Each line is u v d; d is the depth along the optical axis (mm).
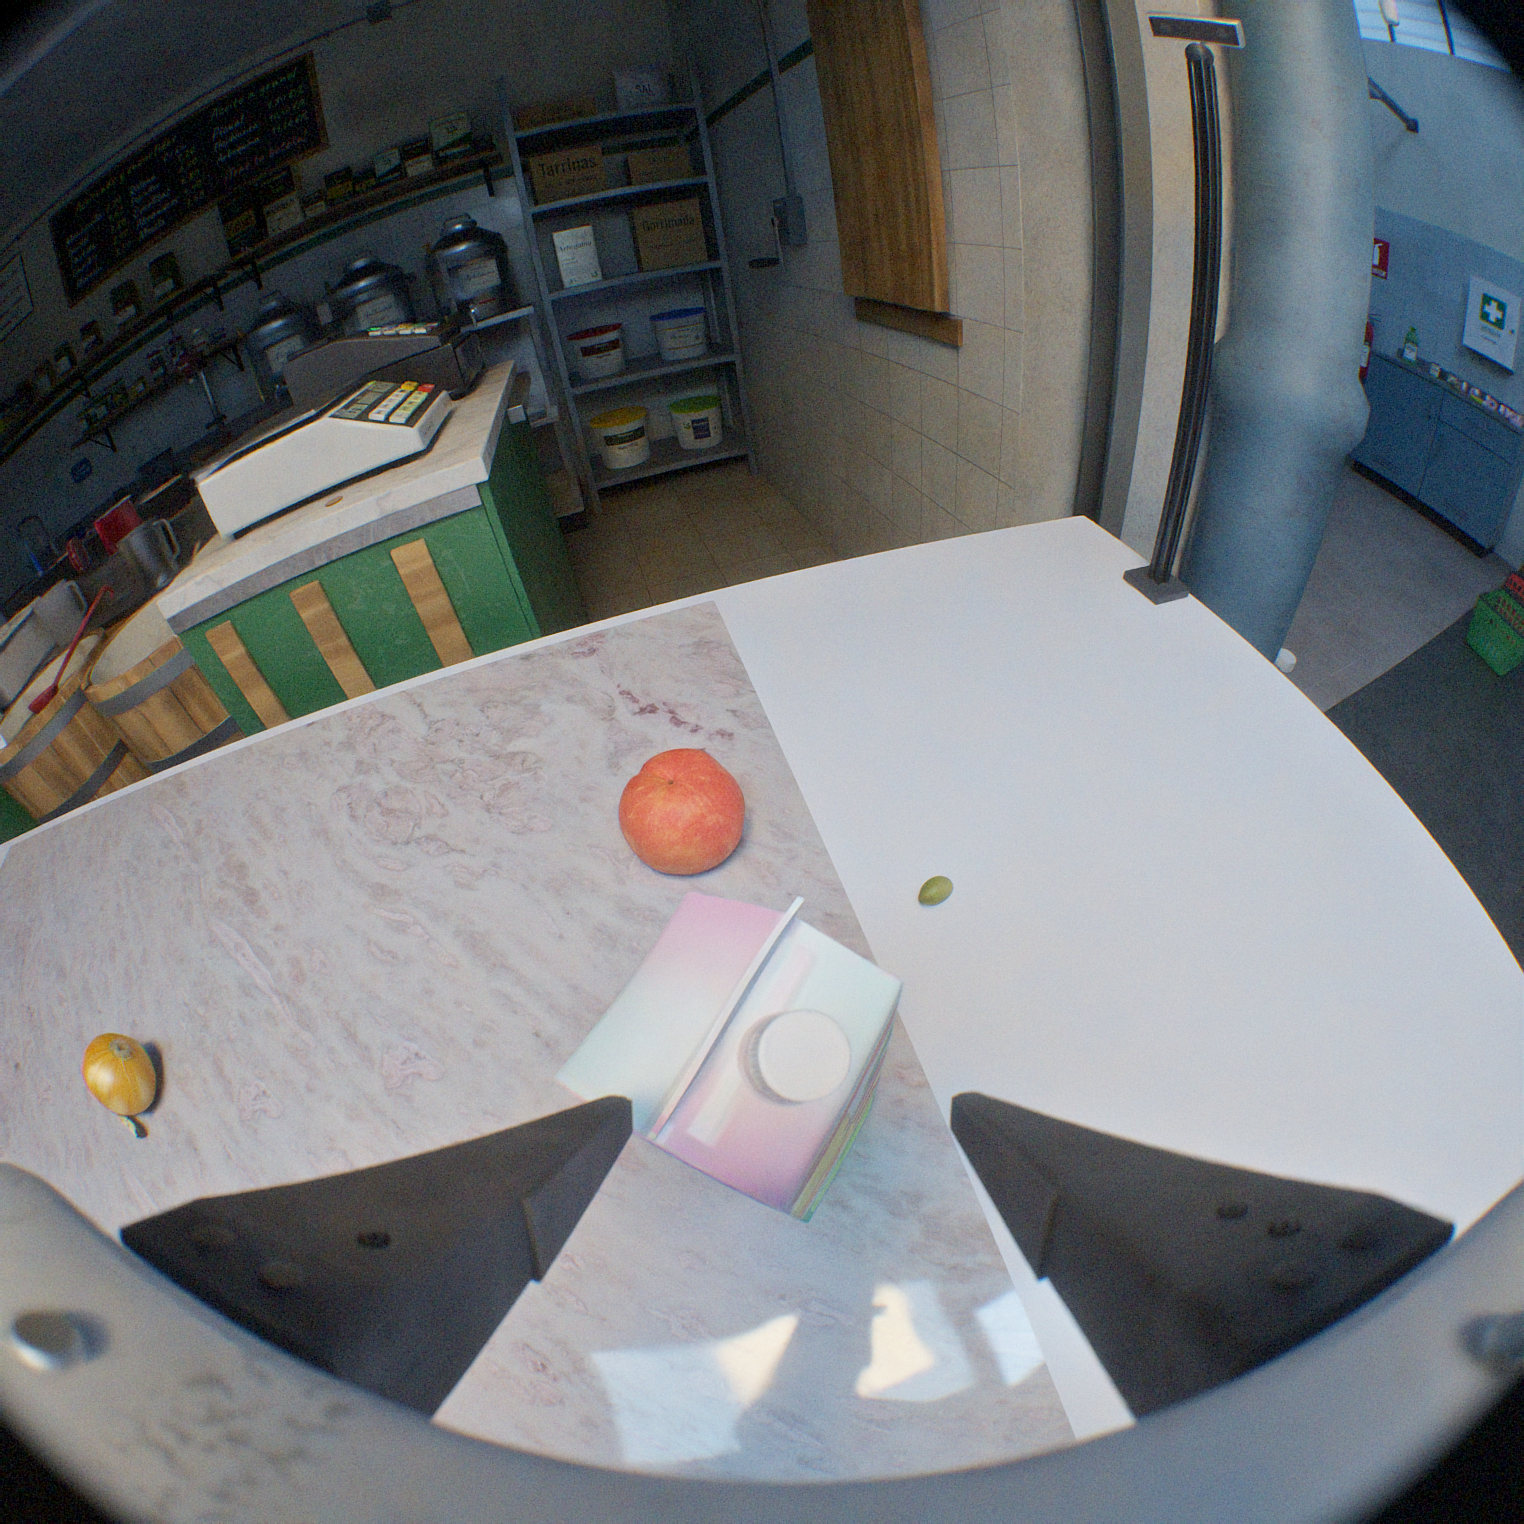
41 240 912
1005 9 423
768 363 2117
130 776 850
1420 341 1808
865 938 381
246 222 1418
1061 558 674
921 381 1206
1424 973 248
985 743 486
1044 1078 296
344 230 1745
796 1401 182
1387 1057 222
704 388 2779
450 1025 363
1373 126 1082
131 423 1826
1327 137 202
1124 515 793
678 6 1305
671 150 1726
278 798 546
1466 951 239
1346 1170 186
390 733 594
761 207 1585
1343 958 285
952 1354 190
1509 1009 186
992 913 380
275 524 615
